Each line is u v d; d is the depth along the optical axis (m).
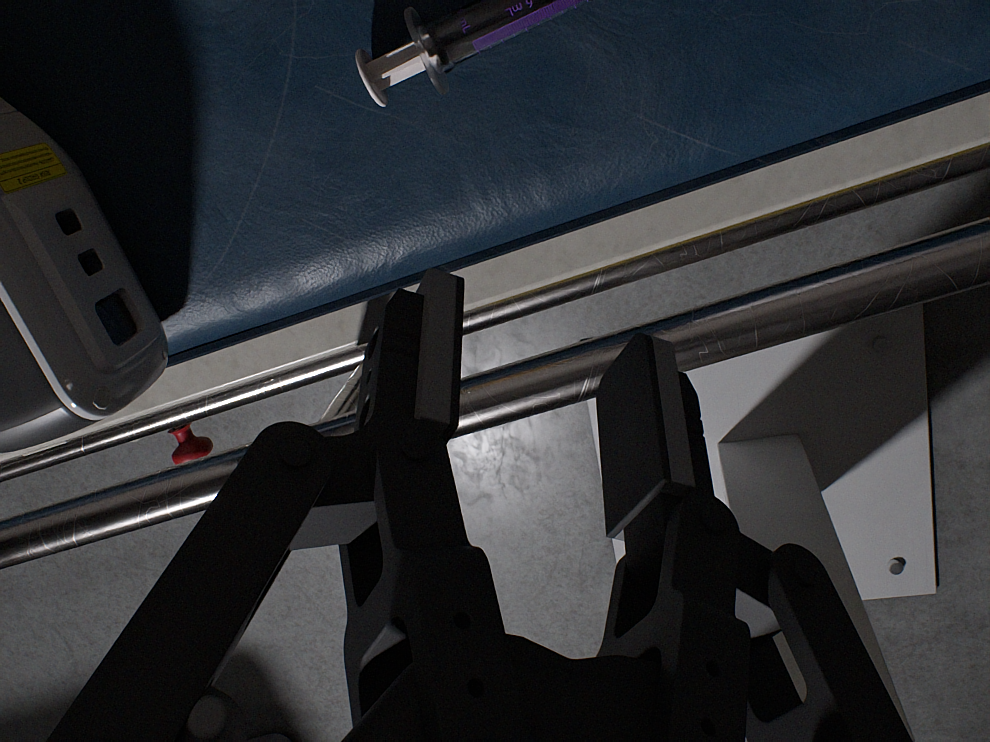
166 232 0.328
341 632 1.363
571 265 0.394
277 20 0.295
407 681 0.126
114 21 0.302
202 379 0.437
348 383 0.416
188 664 0.113
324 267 0.325
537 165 0.301
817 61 0.279
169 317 0.342
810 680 0.154
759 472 1.073
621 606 0.167
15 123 0.298
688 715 0.130
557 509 1.240
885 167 0.363
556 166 0.301
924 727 1.290
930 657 1.248
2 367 0.281
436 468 0.145
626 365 0.192
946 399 1.115
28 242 0.279
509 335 1.159
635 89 0.289
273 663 1.401
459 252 0.324
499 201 0.308
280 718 1.439
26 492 1.345
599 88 0.290
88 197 0.308
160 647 0.113
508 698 0.121
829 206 0.424
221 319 0.342
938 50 0.275
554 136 0.297
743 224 0.432
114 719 0.106
